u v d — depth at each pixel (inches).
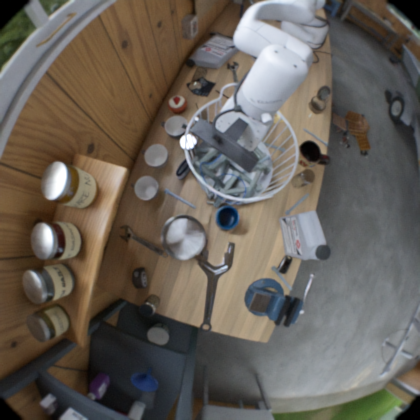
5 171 8.88
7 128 7.67
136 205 30.84
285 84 10.06
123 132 24.40
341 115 69.56
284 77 9.55
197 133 14.18
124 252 30.31
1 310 9.06
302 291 64.48
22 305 12.35
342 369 61.23
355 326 63.05
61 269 14.26
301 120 32.04
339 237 65.86
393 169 68.13
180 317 29.61
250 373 61.95
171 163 31.32
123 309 44.81
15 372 7.86
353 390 59.36
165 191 30.31
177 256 29.26
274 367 62.10
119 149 25.17
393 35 50.27
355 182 67.41
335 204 66.72
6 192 9.51
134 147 29.28
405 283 64.11
